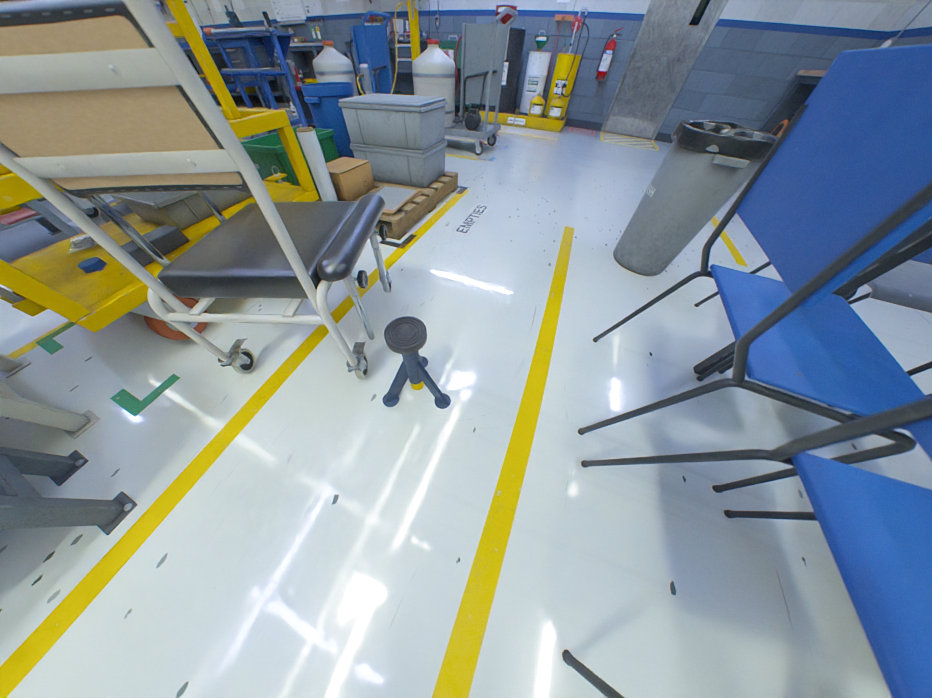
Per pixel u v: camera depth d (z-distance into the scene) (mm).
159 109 281
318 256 572
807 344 423
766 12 2398
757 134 883
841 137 284
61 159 326
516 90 3541
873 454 376
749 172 835
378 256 847
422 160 1459
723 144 784
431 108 1317
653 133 3527
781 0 2312
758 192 420
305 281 510
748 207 439
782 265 333
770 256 360
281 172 1341
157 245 781
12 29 217
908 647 195
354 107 1339
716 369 815
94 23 217
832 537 250
